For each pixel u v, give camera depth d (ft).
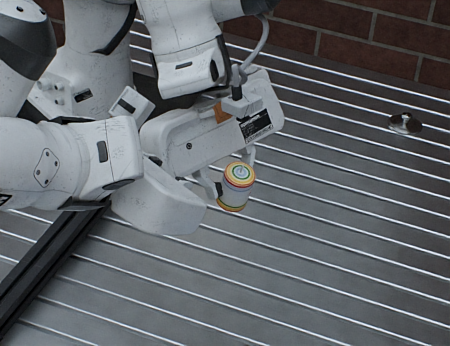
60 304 5.137
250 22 7.640
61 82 6.026
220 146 4.257
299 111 6.689
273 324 5.165
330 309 5.243
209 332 5.050
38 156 3.212
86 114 6.037
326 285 5.384
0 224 5.576
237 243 5.596
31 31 3.241
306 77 7.034
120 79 6.008
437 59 7.257
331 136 6.488
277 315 5.180
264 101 4.381
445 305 5.374
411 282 5.454
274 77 7.003
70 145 3.350
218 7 4.303
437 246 5.707
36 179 3.216
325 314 5.239
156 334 5.014
